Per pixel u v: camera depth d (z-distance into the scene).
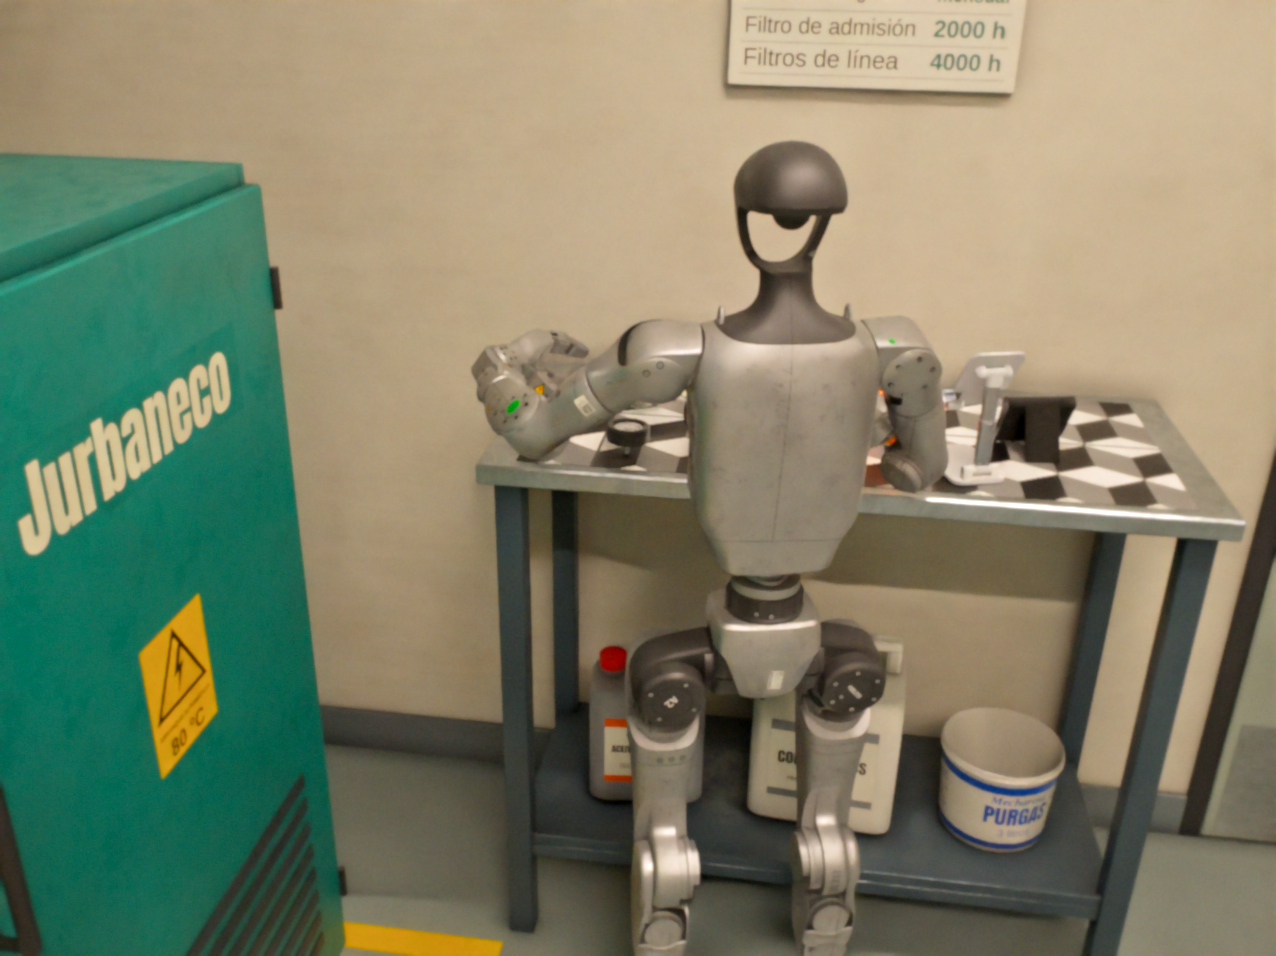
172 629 1.205
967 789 1.876
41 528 0.980
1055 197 1.804
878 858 1.890
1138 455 1.676
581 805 1.995
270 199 1.988
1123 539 1.934
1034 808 1.866
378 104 1.897
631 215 1.910
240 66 1.905
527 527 1.695
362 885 2.071
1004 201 1.817
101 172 1.255
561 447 1.408
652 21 1.786
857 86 1.764
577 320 1.996
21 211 1.071
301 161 1.954
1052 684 2.145
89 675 1.065
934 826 1.961
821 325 1.273
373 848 2.156
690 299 1.952
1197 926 2.014
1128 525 1.511
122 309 1.074
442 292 2.010
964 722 1.997
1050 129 1.766
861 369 1.283
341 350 2.082
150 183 1.203
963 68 1.733
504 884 2.079
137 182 1.207
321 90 1.901
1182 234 1.799
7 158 1.325
